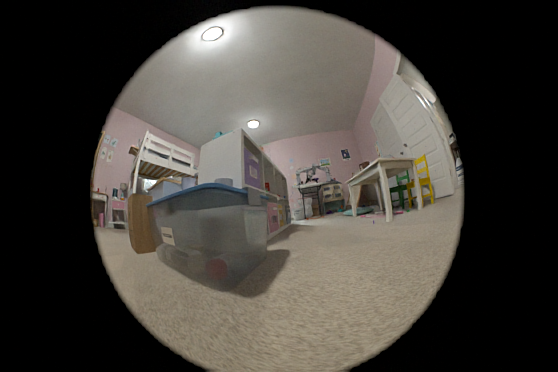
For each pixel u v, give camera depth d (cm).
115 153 77.2
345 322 10.7
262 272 38.6
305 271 35.8
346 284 22.6
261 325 13.7
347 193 361.9
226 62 120.1
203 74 128.9
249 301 21.7
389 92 99.2
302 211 261.3
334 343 6.7
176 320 8.5
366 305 12.6
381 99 129.4
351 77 155.1
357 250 42.2
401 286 11.2
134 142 136.6
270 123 340.4
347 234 72.6
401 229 44.1
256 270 40.5
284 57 128.7
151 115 152.1
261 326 13.4
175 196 28.4
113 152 68.8
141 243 37.3
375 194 266.0
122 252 21.8
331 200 341.0
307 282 28.6
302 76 177.0
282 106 272.6
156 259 36.0
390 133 167.3
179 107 185.1
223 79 159.8
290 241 83.1
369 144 279.9
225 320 13.9
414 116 71.5
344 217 173.7
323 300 19.2
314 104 265.4
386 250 31.5
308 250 57.8
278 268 41.1
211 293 23.1
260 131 375.2
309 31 59.9
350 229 84.9
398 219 66.1
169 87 114.3
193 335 6.8
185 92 152.4
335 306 16.1
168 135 254.5
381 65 71.0
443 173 43.3
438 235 14.0
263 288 27.9
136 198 39.4
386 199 72.4
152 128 188.4
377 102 164.3
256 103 251.9
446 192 39.5
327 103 257.6
